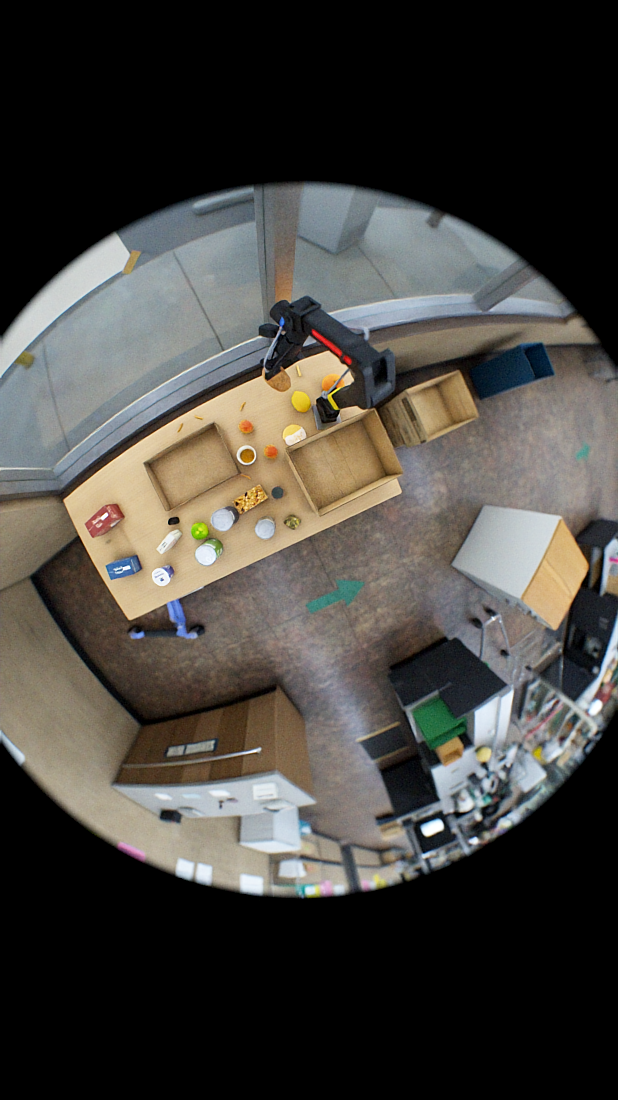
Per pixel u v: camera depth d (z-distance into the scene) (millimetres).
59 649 1580
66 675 1516
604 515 2079
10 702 862
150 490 815
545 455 1799
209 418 780
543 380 1617
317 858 2490
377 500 892
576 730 1490
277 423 805
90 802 903
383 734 2389
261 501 822
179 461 796
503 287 569
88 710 1530
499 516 1635
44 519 860
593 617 1856
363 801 2917
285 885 1374
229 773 1267
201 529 814
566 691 1982
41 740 925
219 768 1326
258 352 790
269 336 529
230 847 1620
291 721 1874
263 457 827
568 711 1807
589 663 1924
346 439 826
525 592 1176
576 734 1564
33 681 1165
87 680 1710
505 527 1538
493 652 2270
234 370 800
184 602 1820
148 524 841
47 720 1089
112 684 1964
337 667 2072
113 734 1615
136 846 863
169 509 811
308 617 1930
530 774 2478
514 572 1316
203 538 833
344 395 537
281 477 847
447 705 1450
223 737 1617
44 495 759
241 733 1611
